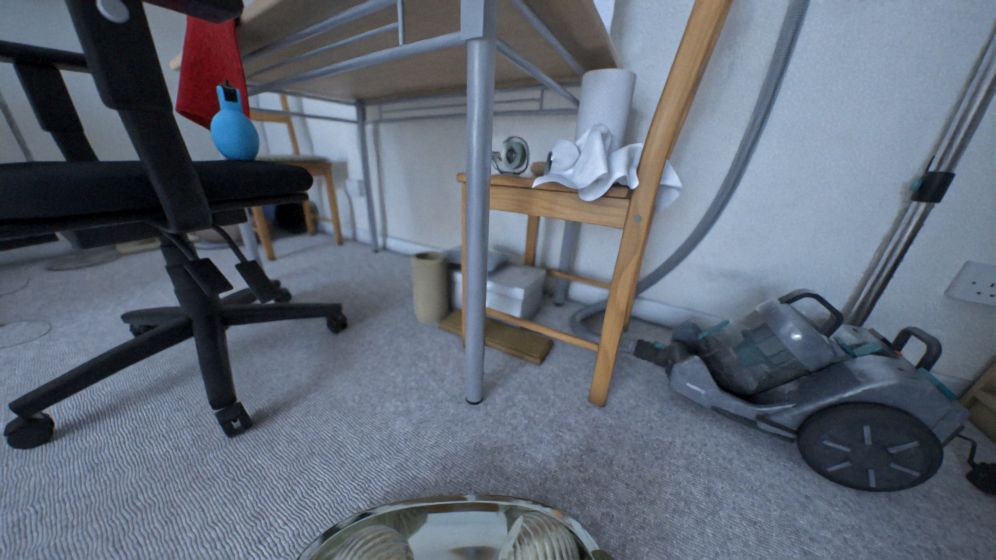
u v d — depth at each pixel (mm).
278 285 905
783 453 501
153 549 324
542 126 931
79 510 350
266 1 440
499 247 1191
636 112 782
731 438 532
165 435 471
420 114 1165
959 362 592
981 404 553
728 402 536
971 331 566
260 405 551
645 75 740
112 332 732
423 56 674
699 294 859
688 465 480
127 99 286
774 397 522
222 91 472
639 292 916
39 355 622
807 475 460
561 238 1035
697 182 765
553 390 642
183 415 512
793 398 488
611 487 443
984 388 552
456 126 1098
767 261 740
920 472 371
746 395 578
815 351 450
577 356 762
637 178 414
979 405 556
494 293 848
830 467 433
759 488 441
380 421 540
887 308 636
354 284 1118
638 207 434
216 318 605
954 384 598
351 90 1033
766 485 445
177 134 335
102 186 320
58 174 293
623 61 754
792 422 476
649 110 765
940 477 449
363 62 443
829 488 438
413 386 632
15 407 393
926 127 513
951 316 578
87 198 311
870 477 406
